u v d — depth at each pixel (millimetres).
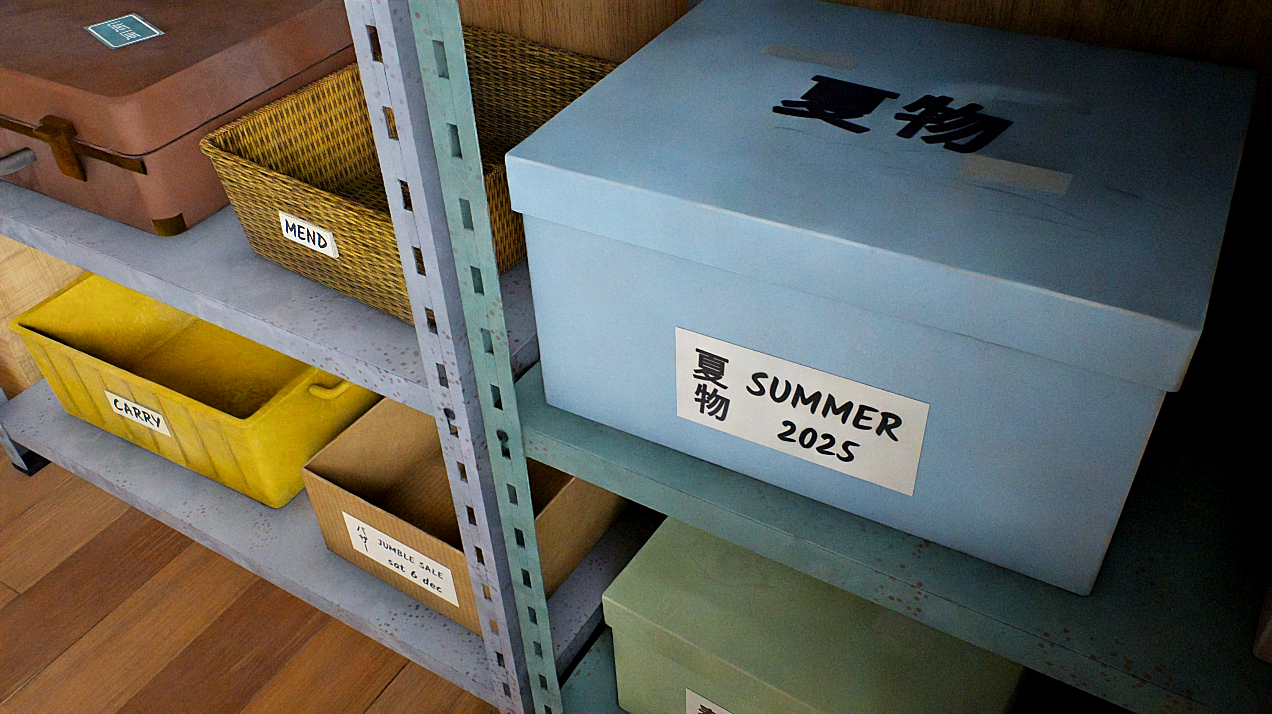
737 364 640
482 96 1062
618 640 940
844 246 546
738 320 619
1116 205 562
